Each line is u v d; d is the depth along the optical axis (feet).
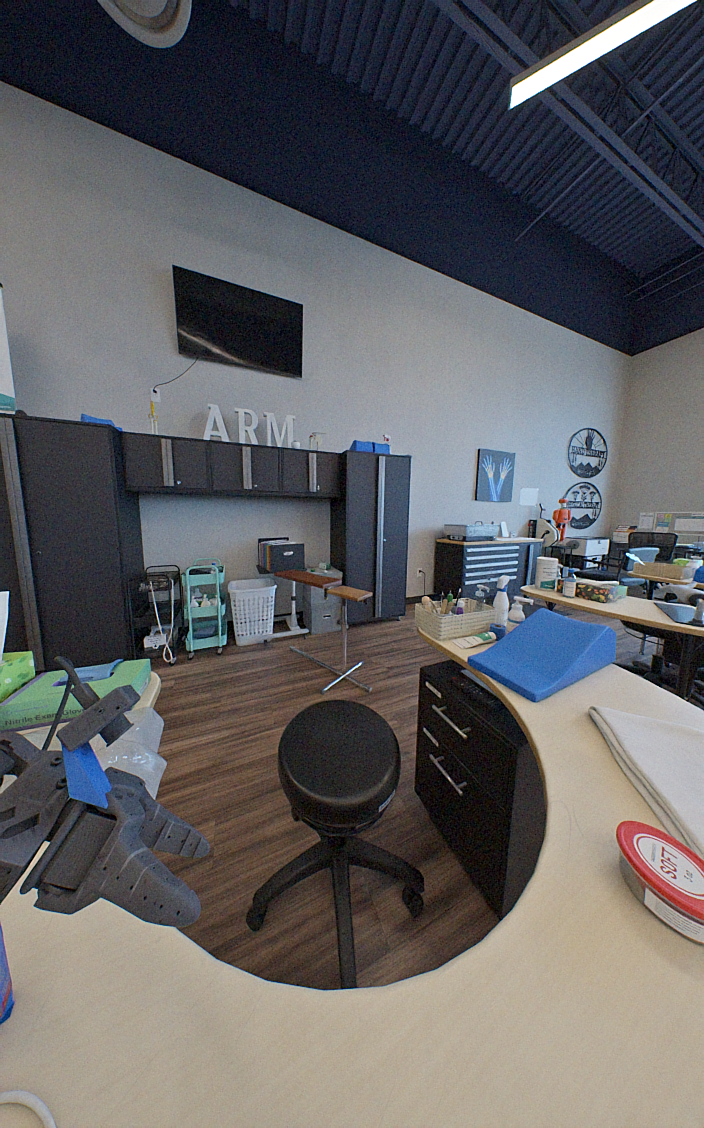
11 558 5.634
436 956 2.327
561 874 1.121
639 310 15.392
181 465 7.010
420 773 3.392
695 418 13.680
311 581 6.345
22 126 6.030
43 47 6.016
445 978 0.868
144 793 0.677
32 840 0.483
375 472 8.608
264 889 2.501
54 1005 0.817
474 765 2.594
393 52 7.907
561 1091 0.698
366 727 2.779
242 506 8.663
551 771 1.574
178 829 0.654
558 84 7.274
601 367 14.828
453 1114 0.670
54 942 0.937
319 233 8.613
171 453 6.825
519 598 3.316
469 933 2.456
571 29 7.461
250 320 7.892
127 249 6.925
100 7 6.273
